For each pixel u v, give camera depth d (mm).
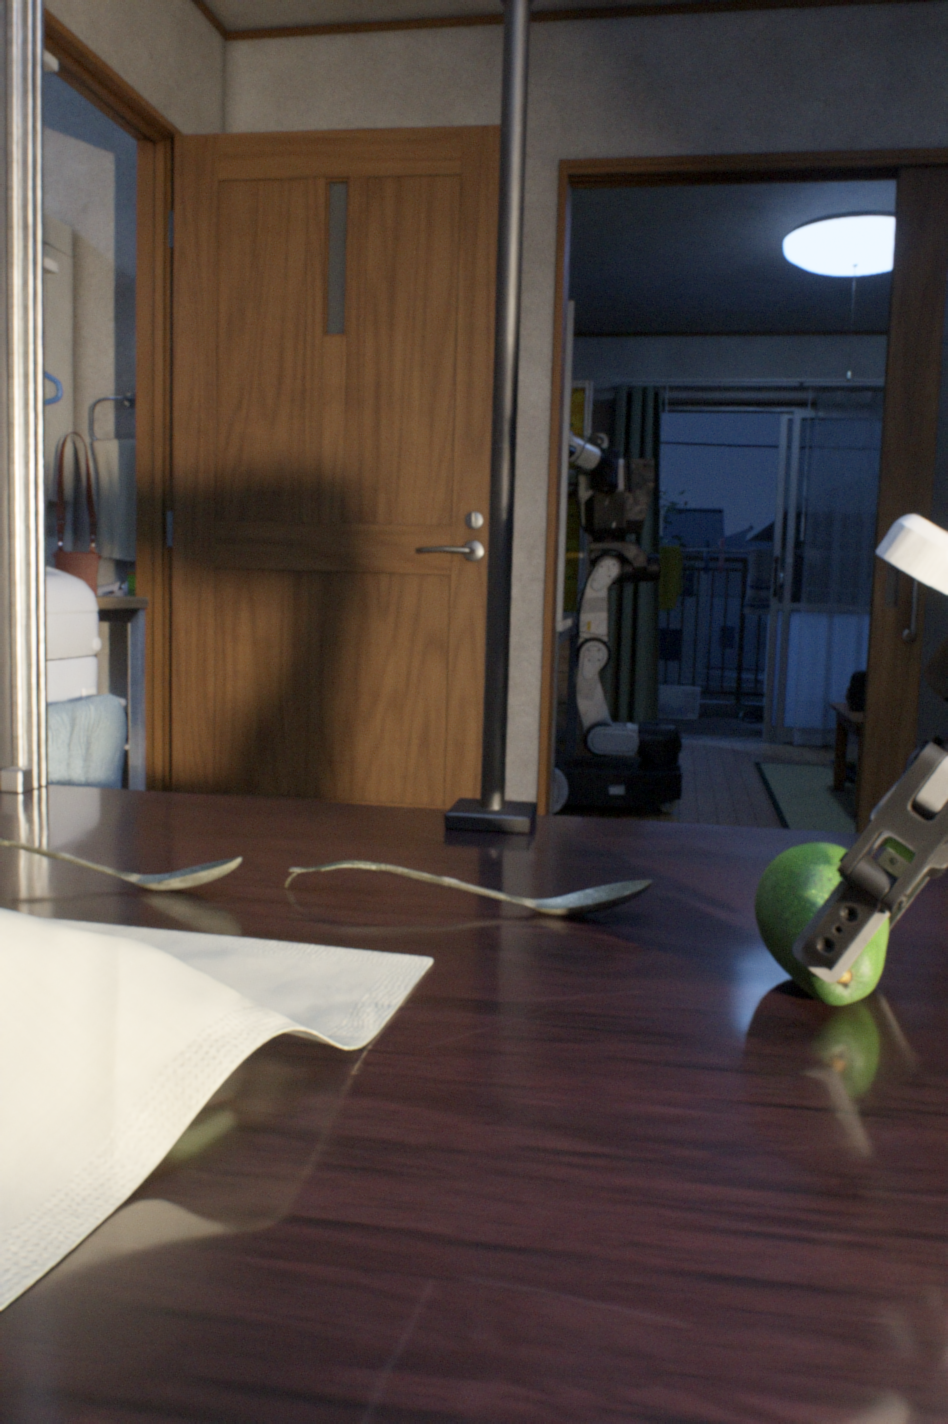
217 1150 331
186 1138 338
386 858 690
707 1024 440
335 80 2995
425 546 2756
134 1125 318
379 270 2708
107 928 533
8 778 856
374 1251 283
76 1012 333
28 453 848
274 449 2790
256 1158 327
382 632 2797
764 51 2796
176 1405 228
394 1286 269
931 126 2744
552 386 2963
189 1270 273
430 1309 261
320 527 2789
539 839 754
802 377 6348
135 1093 323
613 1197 312
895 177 2851
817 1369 244
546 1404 231
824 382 6330
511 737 3087
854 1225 301
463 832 768
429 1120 354
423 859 690
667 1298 268
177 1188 310
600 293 5647
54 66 1817
